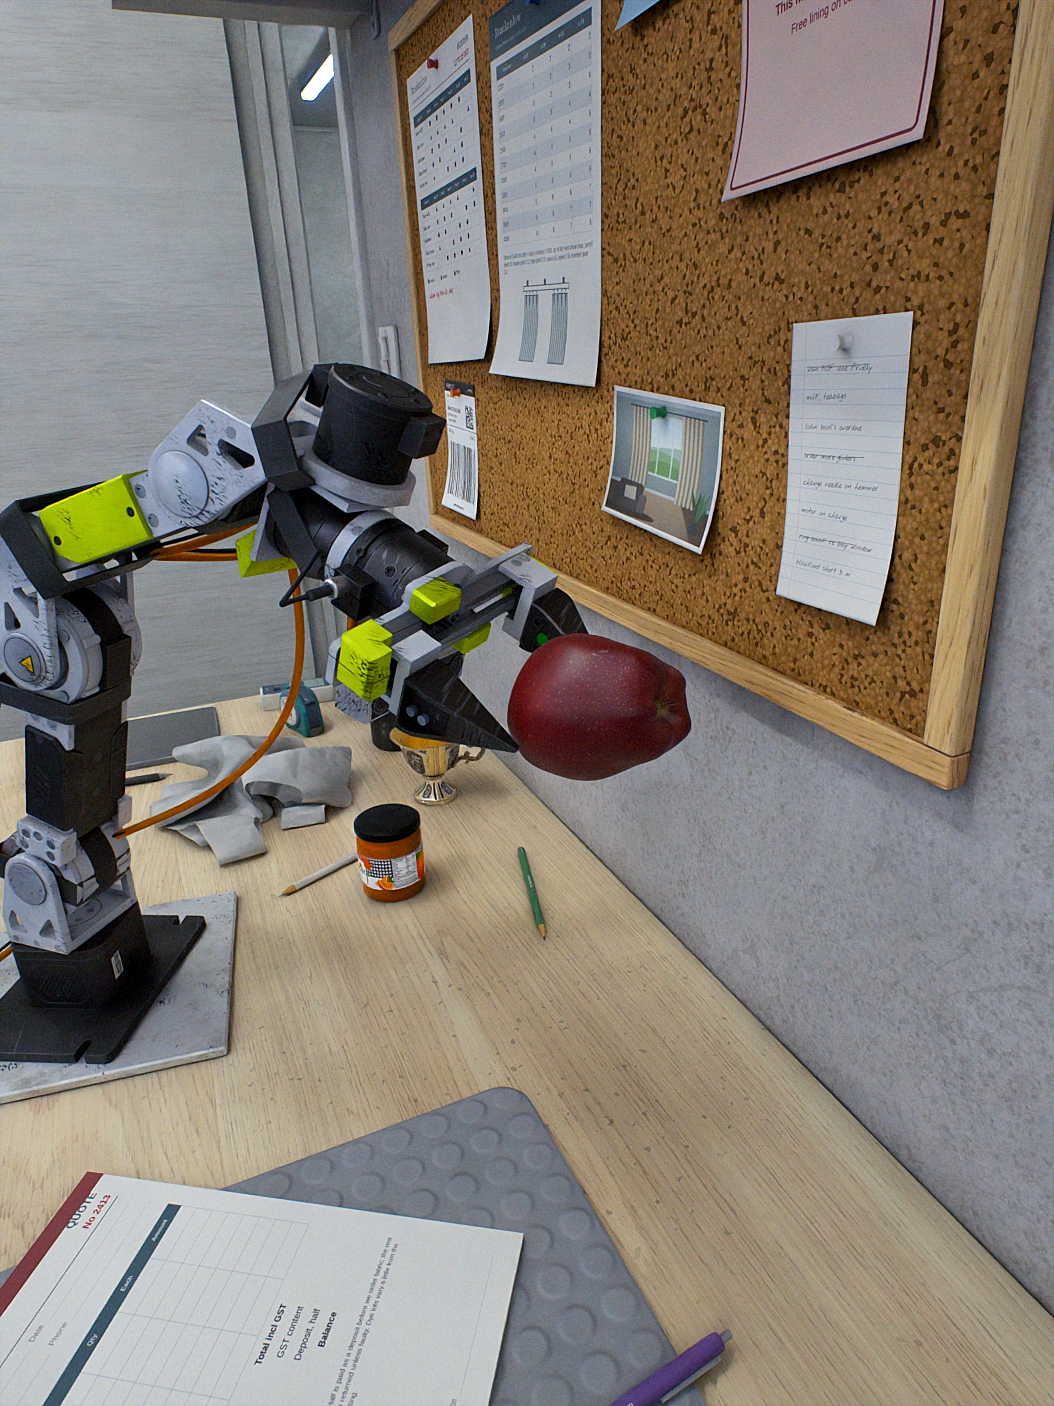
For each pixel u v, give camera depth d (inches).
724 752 27.35
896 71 16.67
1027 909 18.23
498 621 43.27
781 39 19.24
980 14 15.12
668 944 31.97
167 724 52.06
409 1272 20.70
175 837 40.63
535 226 31.10
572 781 38.66
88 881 27.63
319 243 258.61
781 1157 23.57
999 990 19.30
